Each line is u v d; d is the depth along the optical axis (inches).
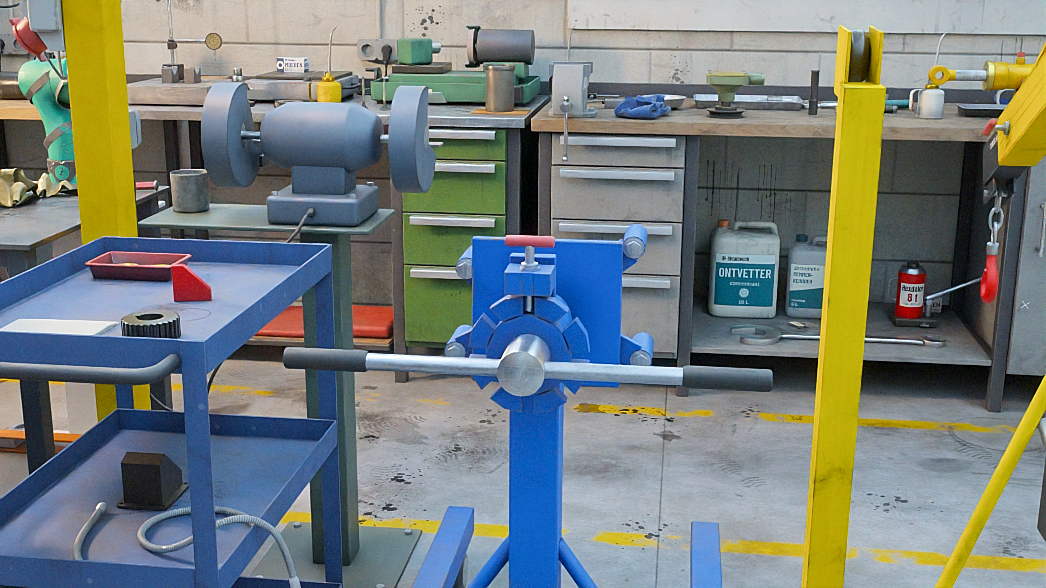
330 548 94.53
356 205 101.28
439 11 177.45
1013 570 112.70
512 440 67.41
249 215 106.42
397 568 111.48
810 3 169.72
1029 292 148.12
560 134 150.78
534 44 172.86
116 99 91.86
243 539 72.53
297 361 61.98
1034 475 134.00
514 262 63.44
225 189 188.47
